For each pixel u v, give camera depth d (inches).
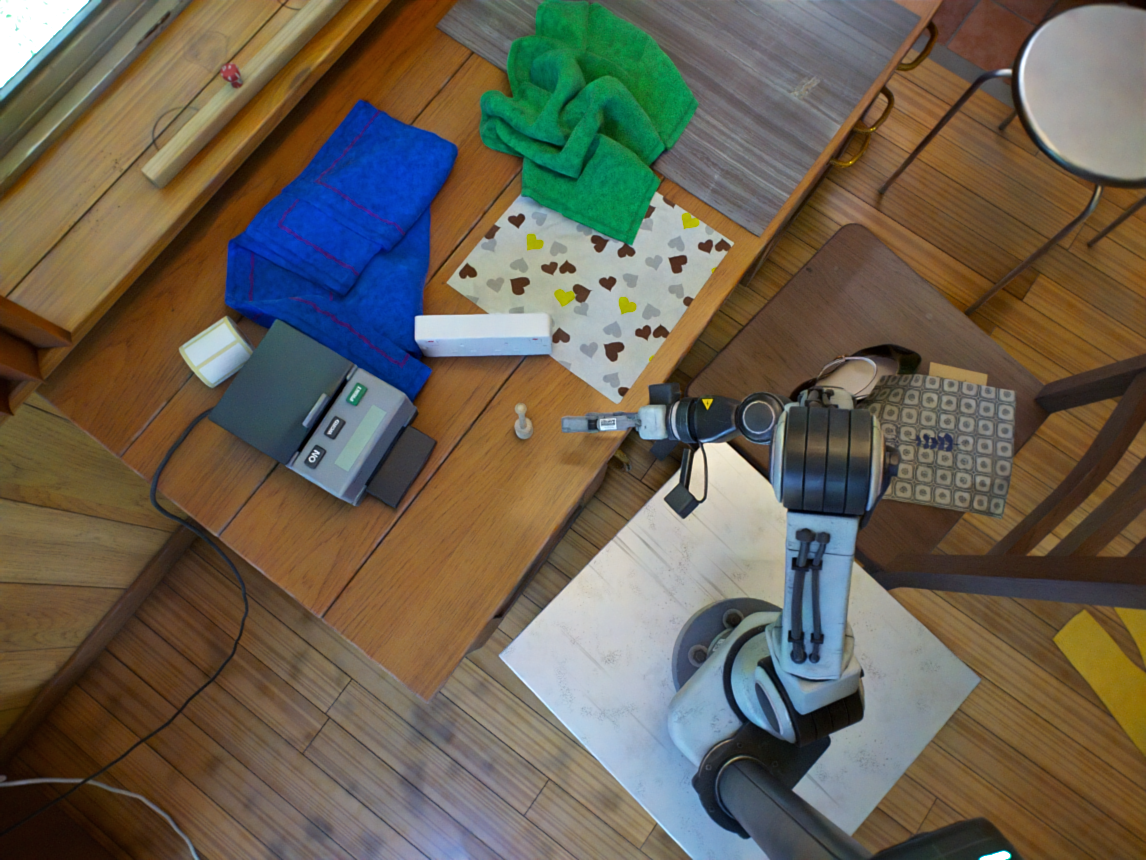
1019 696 62.45
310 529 36.32
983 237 71.20
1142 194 72.12
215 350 35.89
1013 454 48.54
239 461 37.02
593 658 39.39
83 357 38.15
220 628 63.69
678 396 31.77
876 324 50.38
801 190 40.11
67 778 61.15
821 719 26.67
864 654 39.43
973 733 61.85
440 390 37.78
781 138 40.64
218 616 63.81
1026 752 61.56
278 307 36.01
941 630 63.58
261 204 39.94
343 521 36.40
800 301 50.72
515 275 39.05
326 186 38.93
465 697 62.44
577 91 39.17
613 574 40.30
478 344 36.42
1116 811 60.62
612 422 32.32
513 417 37.49
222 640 63.41
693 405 31.12
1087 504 65.85
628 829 60.30
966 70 74.69
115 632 63.12
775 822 23.29
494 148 40.45
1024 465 66.58
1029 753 61.54
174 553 63.49
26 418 41.20
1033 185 72.33
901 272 51.16
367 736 61.81
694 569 40.36
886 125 73.67
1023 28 75.48
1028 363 68.56
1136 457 66.70
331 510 36.51
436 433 37.31
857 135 73.45
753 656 30.66
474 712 62.19
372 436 33.86
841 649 23.78
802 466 19.52
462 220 39.74
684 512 30.86
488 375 37.94
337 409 34.12
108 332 38.43
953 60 74.87
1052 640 63.41
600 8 41.71
